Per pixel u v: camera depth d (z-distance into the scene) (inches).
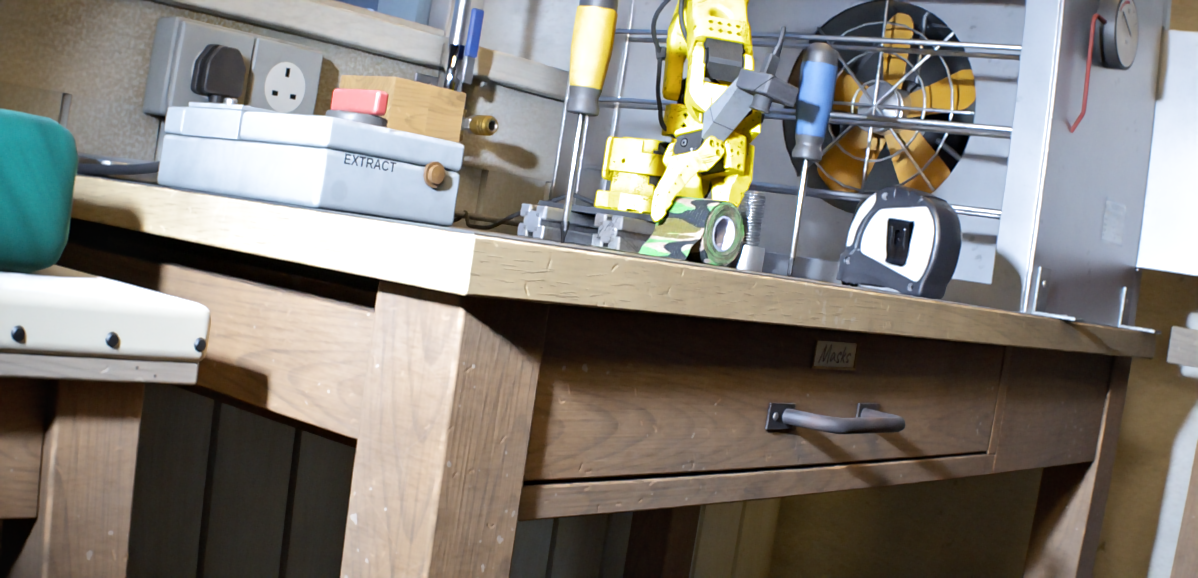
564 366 29.64
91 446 27.32
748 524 84.48
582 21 41.52
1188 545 49.08
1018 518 76.92
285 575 57.36
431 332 27.37
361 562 28.23
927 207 42.14
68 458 26.92
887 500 82.45
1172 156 58.16
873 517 82.95
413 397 27.57
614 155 52.10
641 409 31.89
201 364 33.10
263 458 55.76
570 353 29.73
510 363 28.11
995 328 44.38
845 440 39.47
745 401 35.16
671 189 44.05
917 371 42.42
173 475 52.39
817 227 64.01
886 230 42.95
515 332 28.11
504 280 26.52
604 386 30.76
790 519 86.65
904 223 42.37
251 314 31.93
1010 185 49.94
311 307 30.53
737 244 44.45
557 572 71.09
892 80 63.47
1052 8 49.20
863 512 83.42
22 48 45.00
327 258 28.35
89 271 36.95
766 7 66.63
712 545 81.78
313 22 53.54
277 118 31.11
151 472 51.57
